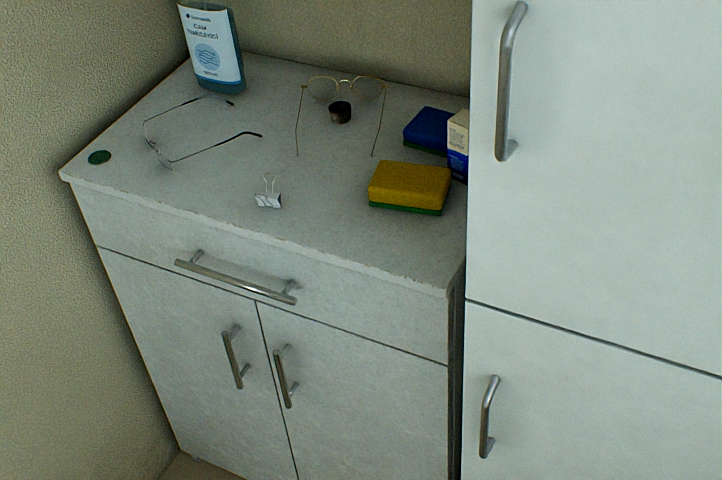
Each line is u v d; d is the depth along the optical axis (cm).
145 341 146.6
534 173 70.3
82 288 138.0
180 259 116.3
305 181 113.4
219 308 126.3
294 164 116.4
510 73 60.9
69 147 126.4
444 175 106.4
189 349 140.4
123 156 121.2
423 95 126.4
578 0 58.1
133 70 134.9
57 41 118.6
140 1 132.0
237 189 113.3
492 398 95.1
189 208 111.2
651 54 58.2
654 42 57.5
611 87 61.4
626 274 73.0
